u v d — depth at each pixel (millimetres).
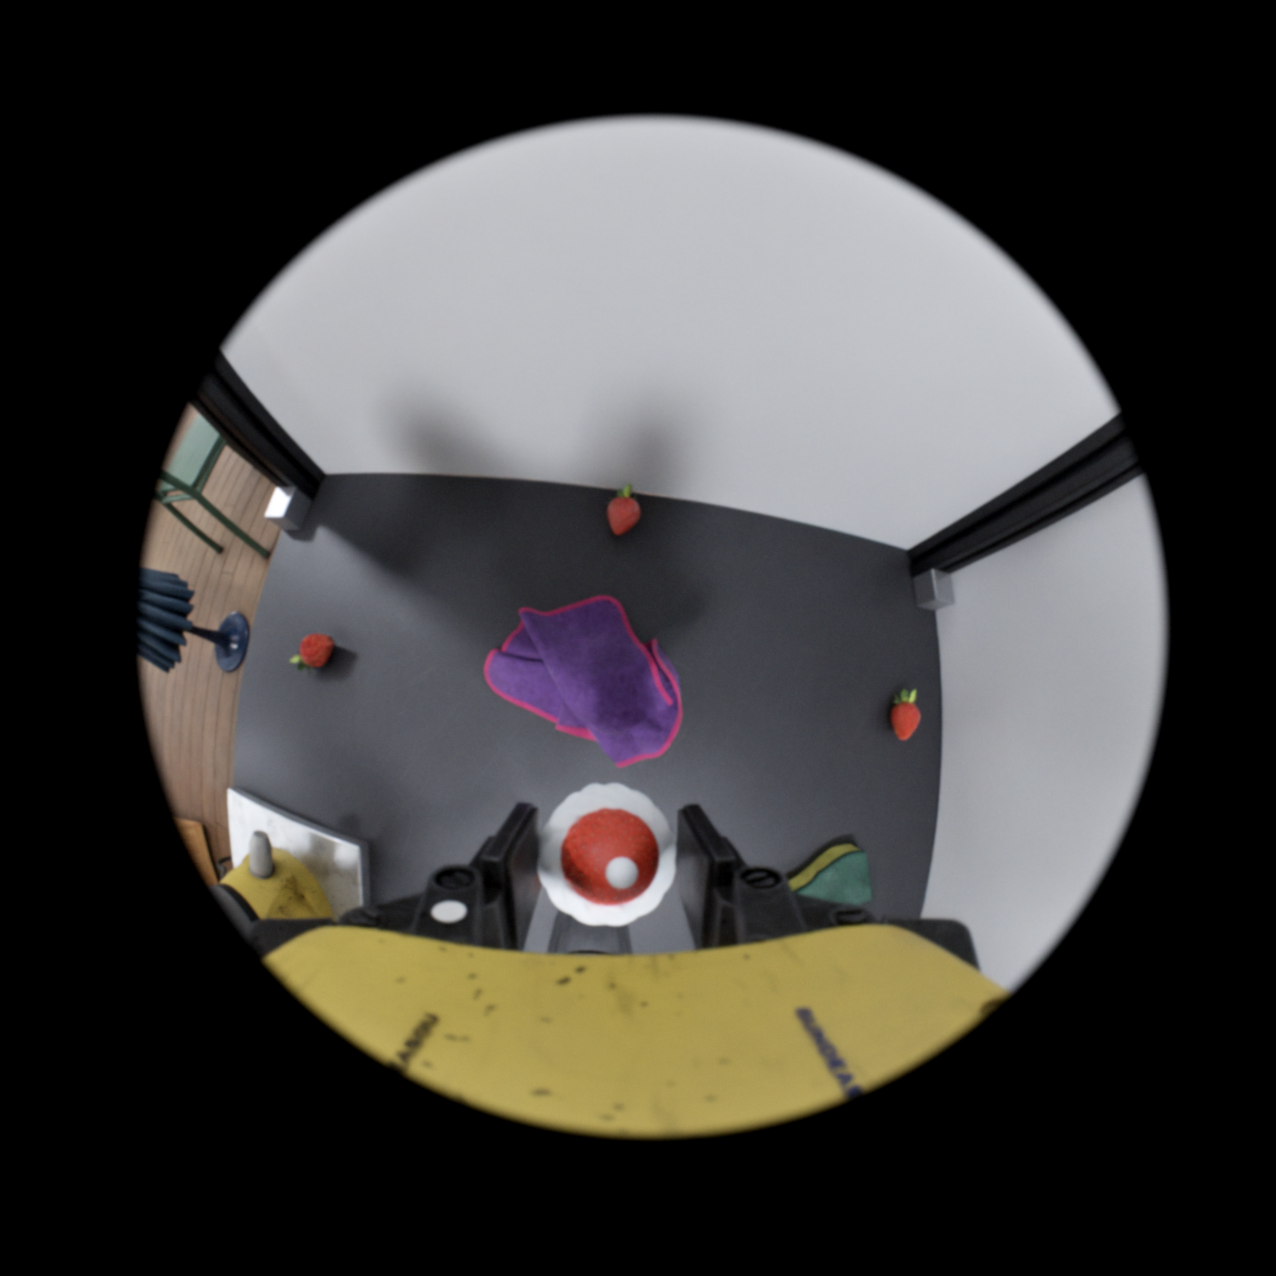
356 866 232
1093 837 138
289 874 195
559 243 131
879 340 166
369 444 291
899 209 81
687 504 377
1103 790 145
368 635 300
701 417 262
